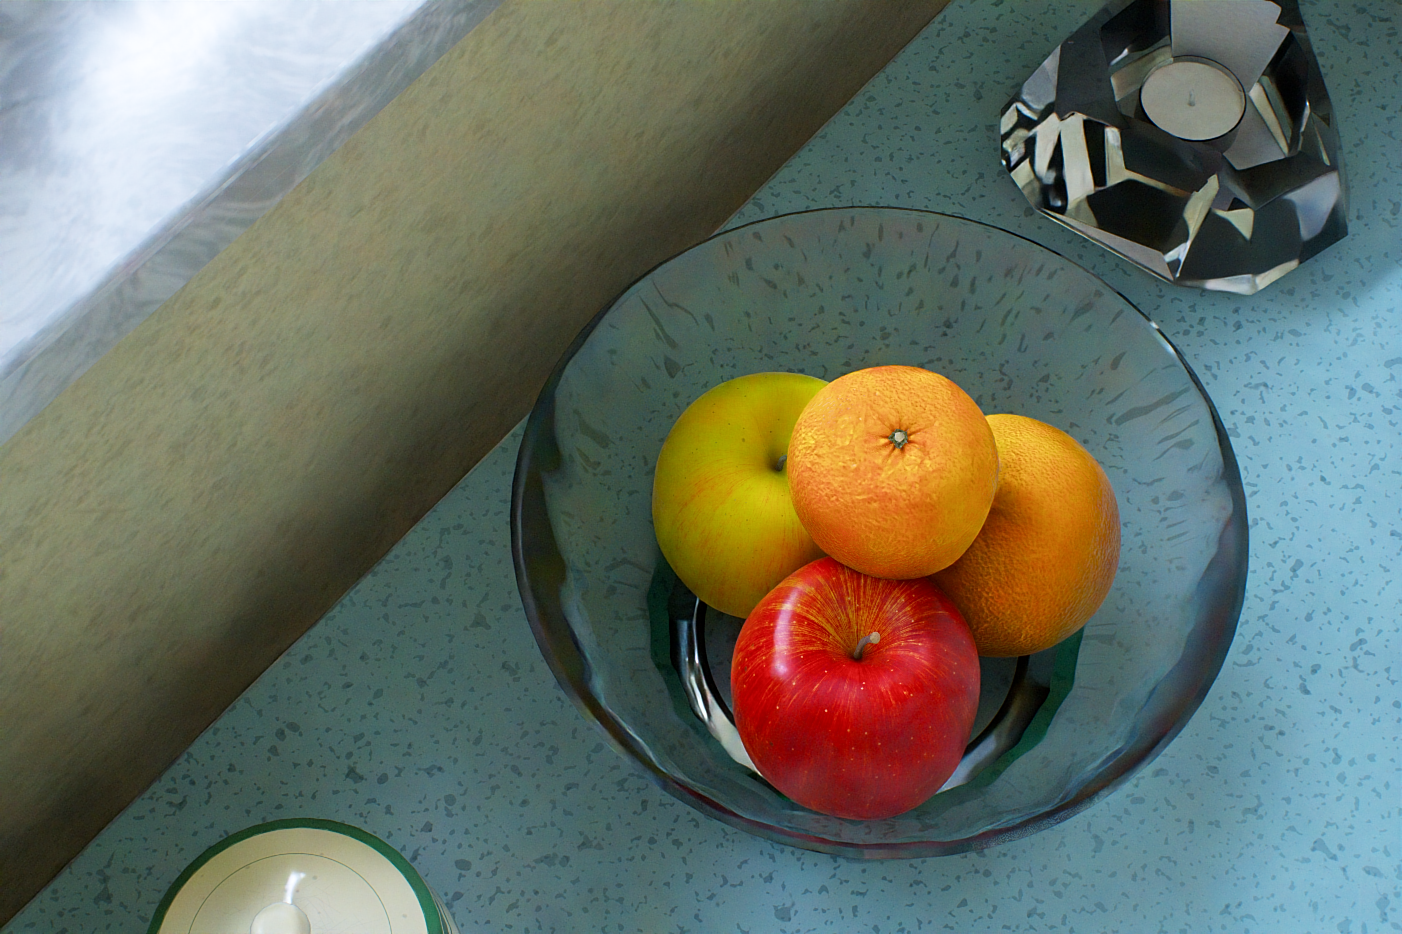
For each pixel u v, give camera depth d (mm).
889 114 944
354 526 893
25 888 855
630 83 858
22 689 772
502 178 824
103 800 863
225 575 835
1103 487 787
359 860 718
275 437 806
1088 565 776
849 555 741
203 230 672
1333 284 908
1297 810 811
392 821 809
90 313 653
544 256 885
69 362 659
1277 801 812
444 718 826
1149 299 904
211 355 743
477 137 794
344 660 836
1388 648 838
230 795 813
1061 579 772
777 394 787
